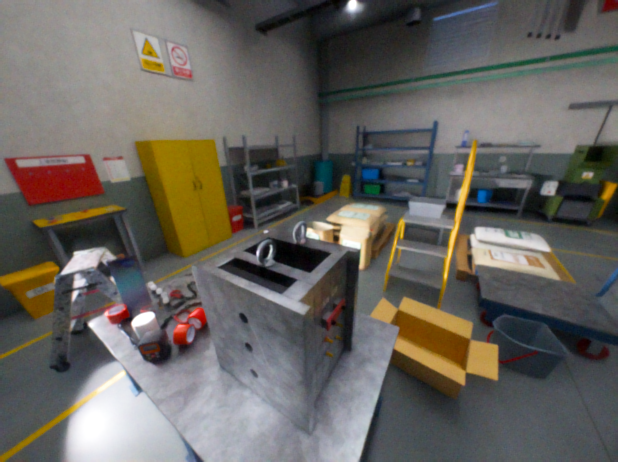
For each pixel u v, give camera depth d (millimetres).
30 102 2136
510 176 4332
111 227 2840
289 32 4848
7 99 2026
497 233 2831
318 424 797
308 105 5924
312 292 667
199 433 783
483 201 4810
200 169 3232
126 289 1339
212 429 793
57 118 2297
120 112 2709
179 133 3324
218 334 897
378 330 1179
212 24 3438
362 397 875
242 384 938
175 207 3031
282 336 642
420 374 1515
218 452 733
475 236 2936
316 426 791
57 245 2204
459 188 5129
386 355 1041
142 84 2840
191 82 3335
